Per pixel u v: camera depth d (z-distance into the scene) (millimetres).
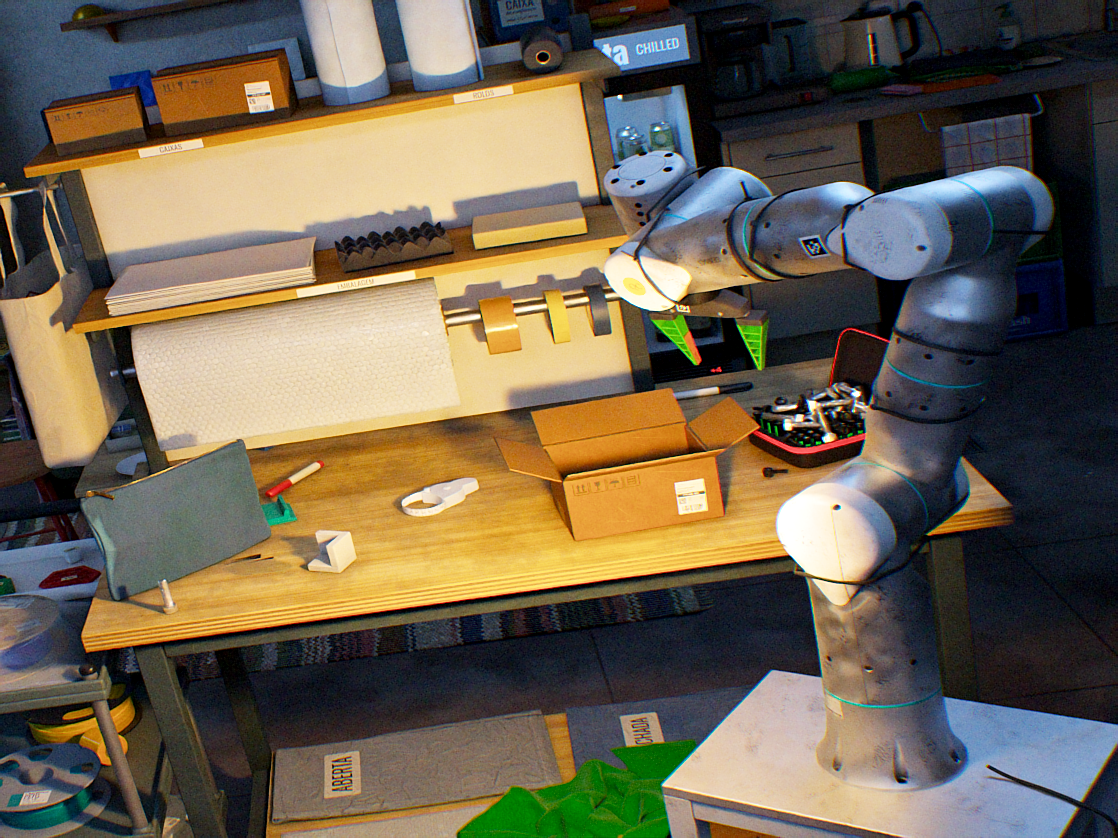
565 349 2782
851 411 2486
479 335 2779
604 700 3509
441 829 2818
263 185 2696
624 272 1999
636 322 2736
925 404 1775
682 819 2033
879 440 1835
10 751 2899
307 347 2587
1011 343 5057
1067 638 3408
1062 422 4434
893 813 1891
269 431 2865
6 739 2943
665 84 4760
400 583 2320
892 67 5090
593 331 2636
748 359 5185
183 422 2640
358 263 2548
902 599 1849
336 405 2840
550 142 2647
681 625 3757
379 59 2475
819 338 5139
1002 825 1835
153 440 2859
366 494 2656
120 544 2400
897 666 1881
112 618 2384
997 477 4187
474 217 2632
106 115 2487
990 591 3648
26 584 2859
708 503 2327
